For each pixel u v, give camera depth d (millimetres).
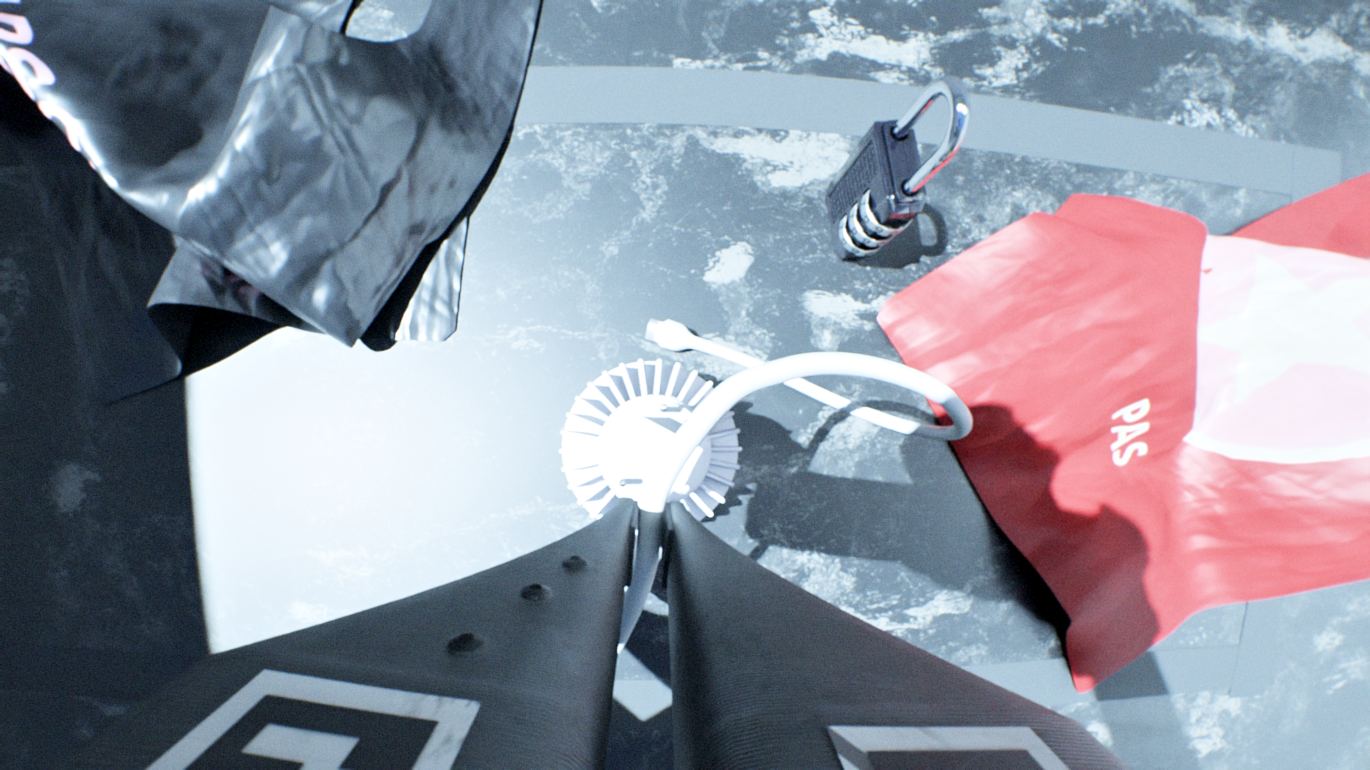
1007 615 220
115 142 132
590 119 192
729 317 202
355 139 148
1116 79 194
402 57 158
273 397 201
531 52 188
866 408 192
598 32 188
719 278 201
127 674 212
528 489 208
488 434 205
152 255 186
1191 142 197
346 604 211
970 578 217
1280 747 235
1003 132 196
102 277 184
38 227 189
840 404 197
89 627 209
